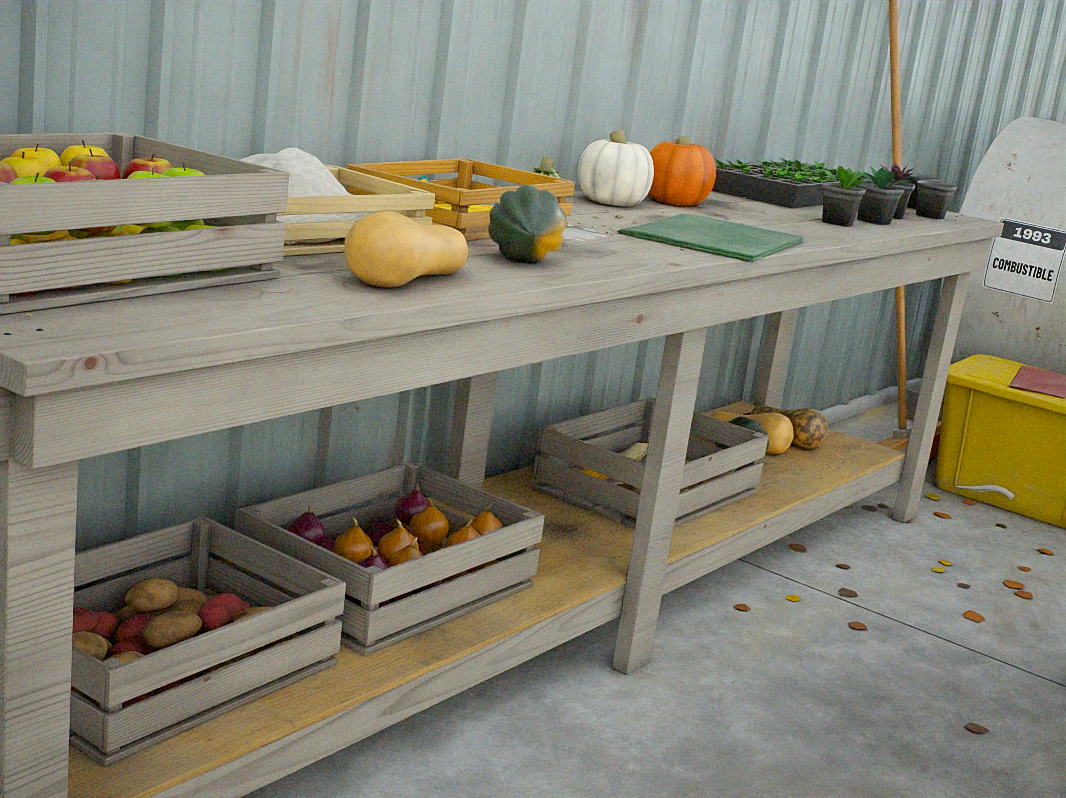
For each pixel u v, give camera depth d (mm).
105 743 1875
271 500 2497
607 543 2906
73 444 1503
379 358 1863
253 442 2616
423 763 2372
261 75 2375
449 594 2430
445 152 2818
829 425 4717
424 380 1952
